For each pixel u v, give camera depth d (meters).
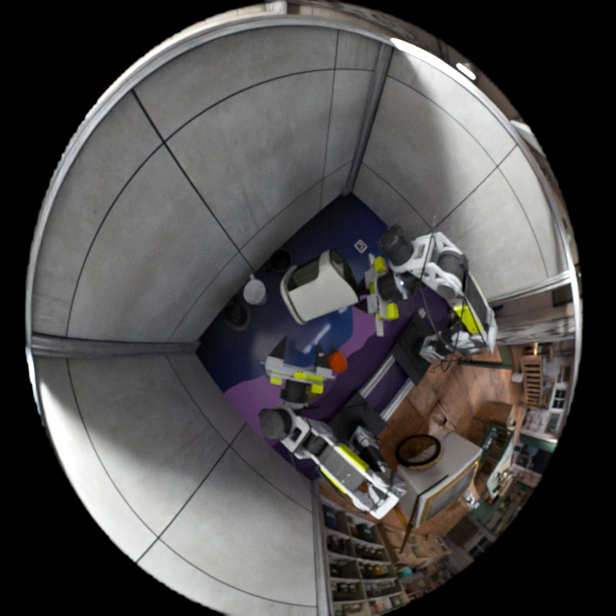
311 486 0.603
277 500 0.404
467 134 0.168
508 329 0.604
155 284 0.331
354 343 0.724
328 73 0.181
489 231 0.319
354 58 0.139
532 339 0.356
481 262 0.423
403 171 0.488
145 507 0.093
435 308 0.740
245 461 0.472
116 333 0.270
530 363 1.008
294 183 0.500
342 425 0.638
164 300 0.394
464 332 0.315
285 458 0.661
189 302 0.508
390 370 0.708
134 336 0.344
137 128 0.073
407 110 0.266
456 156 0.262
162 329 0.456
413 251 0.280
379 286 0.381
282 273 0.691
